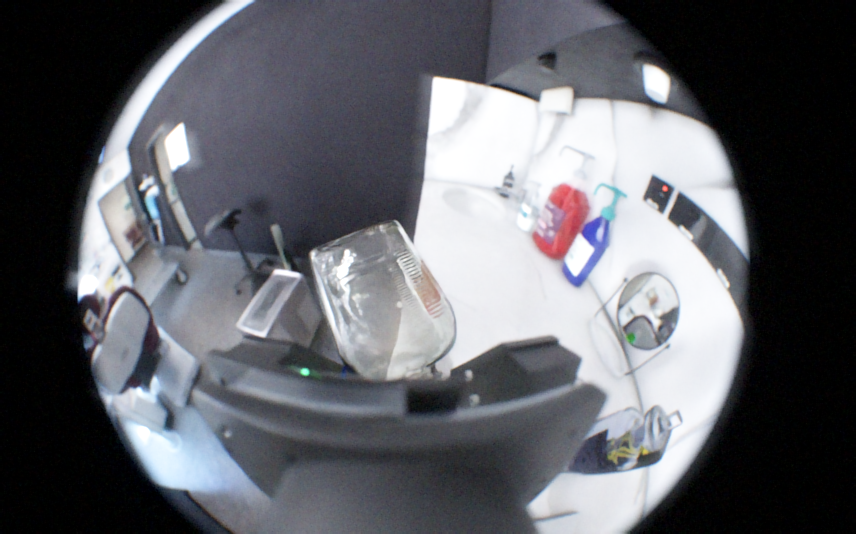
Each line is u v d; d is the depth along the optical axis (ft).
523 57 0.833
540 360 0.166
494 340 1.123
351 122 2.766
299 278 3.454
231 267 5.665
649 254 0.822
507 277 1.565
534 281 1.554
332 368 0.304
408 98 2.434
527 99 2.089
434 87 2.237
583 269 1.396
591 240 1.268
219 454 1.519
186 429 1.443
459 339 1.123
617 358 0.921
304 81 2.255
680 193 0.388
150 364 1.038
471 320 1.229
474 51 1.645
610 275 1.303
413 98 2.430
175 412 1.547
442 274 1.534
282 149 3.353
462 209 3.503
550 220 1.720
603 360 0.942
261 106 2.469
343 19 1.137
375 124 2.801
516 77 1.450
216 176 3.593
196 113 1.864
